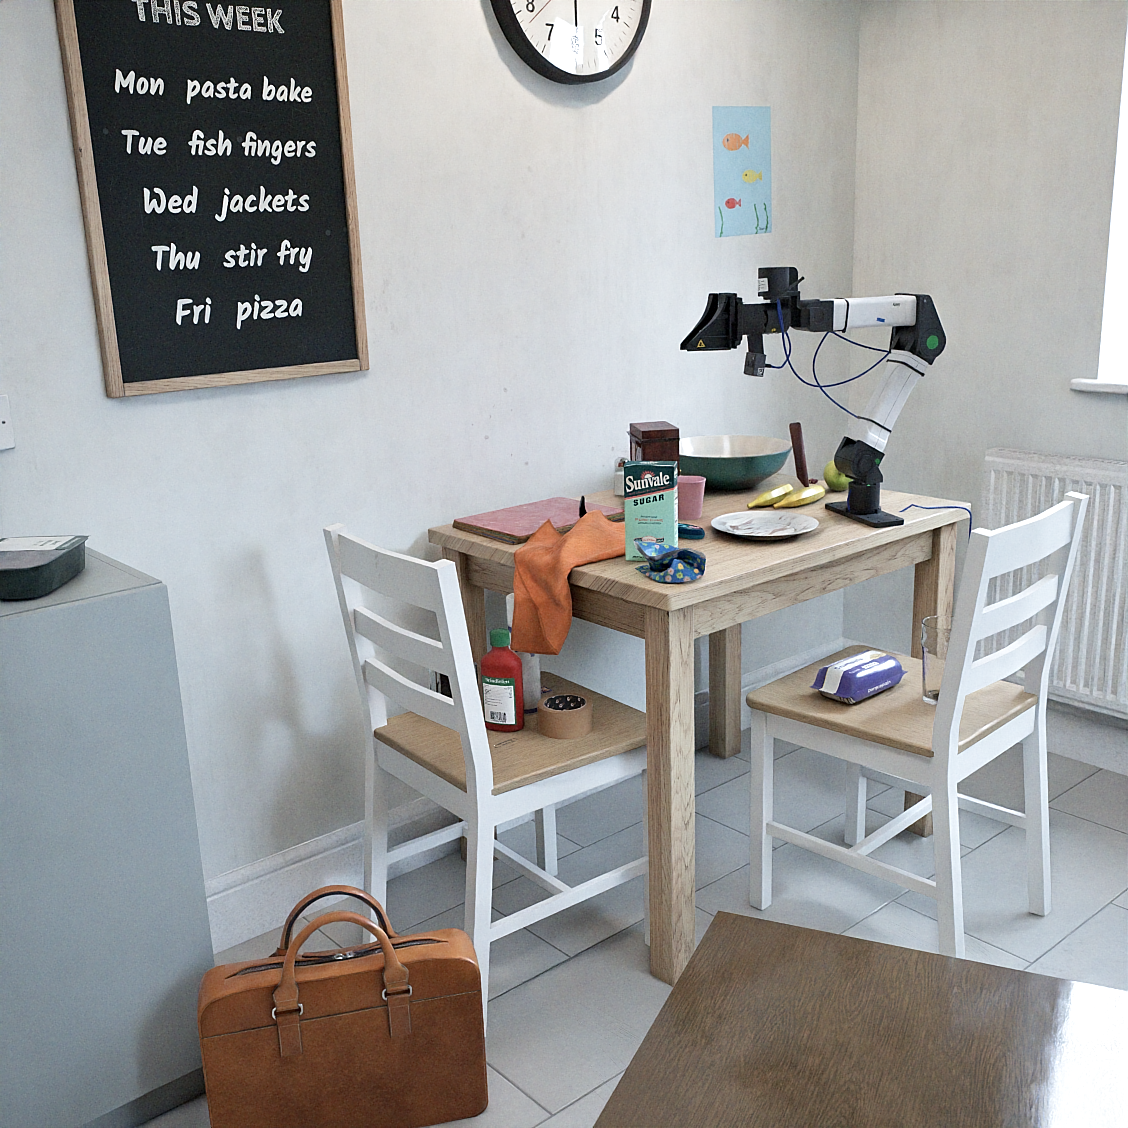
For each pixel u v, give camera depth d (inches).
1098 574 111.42
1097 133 106.53
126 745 67.19
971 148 115.69
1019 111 111.44
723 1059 51.80
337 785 97.00
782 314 88.22
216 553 86.51
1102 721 116.65
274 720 92.11
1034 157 111.23
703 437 113.87
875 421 92.75
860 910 94.59
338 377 90.40
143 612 66.44
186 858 70.89
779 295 87.46
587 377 106.65
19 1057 66.38
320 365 88.14
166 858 70.04
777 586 86.46
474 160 94.83
